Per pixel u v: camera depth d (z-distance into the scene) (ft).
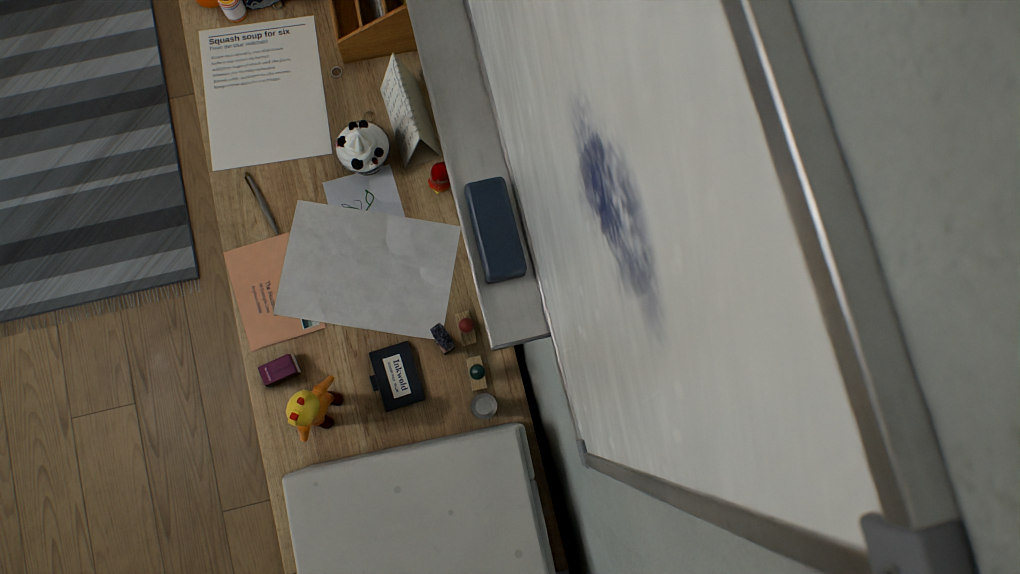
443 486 3.296
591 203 1.629
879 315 0.691
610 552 2.745
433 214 4.190
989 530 0.629
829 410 0.787
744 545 1.266
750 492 1.074
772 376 0.910
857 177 0.707
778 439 0.935
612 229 1.504
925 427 0.674
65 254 6.586
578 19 1.391
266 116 4.228
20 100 6.817
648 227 1.266
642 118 1.166
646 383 1.519
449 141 2.764
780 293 0.839
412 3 2.856
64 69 6.899
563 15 1.491
